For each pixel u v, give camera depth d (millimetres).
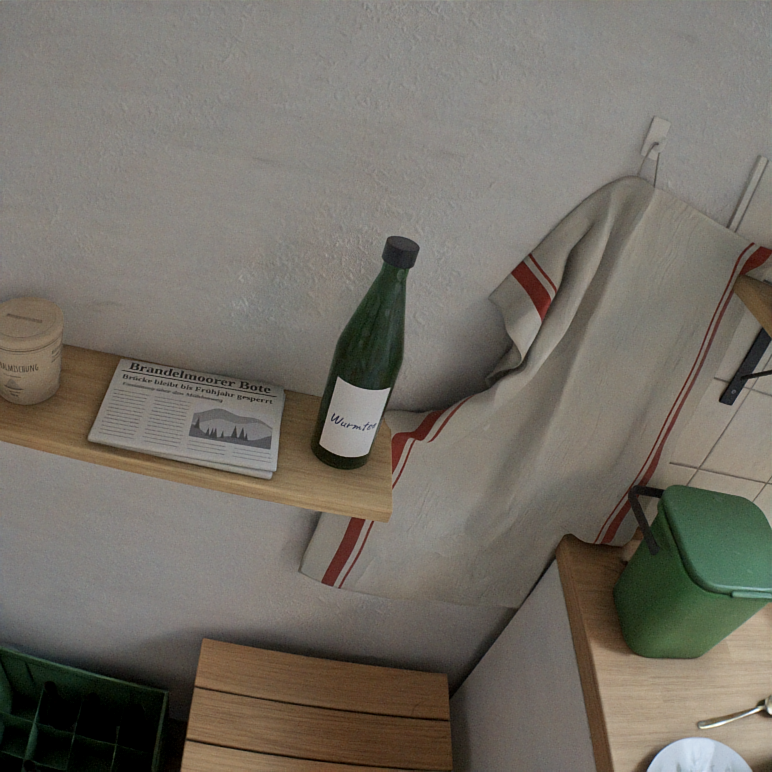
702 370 772
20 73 552
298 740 994
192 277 714
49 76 558
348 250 696
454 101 593
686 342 738
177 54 557
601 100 585
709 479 903
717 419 831
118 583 1070
